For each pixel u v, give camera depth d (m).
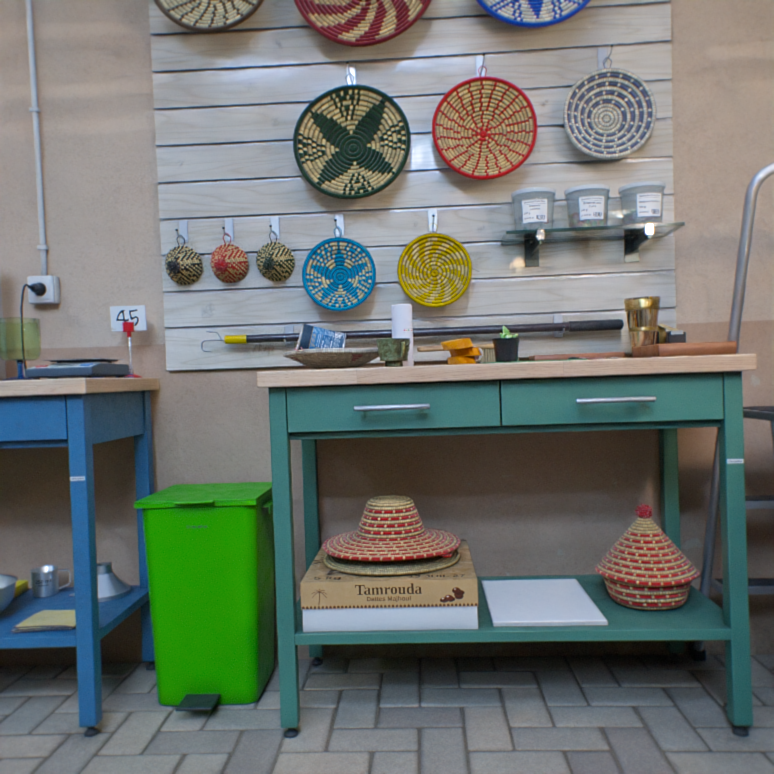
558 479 2.096
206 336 2.118
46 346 2.164
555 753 1.571
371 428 1.641
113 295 2.150
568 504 2.096
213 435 2.145
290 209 2.096
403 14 1.993
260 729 1.732
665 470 2.016
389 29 1.988
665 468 2.016
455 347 1.642
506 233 1.906
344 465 2.128
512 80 2.054
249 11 2.002
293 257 2.080
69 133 2.145
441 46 2.061
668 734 1.639
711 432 2.069
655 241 2.045
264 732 1.707
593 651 2.104
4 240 2.162
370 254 2.028
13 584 1.878
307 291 2.025
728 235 2.053
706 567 1.952
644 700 1.808
